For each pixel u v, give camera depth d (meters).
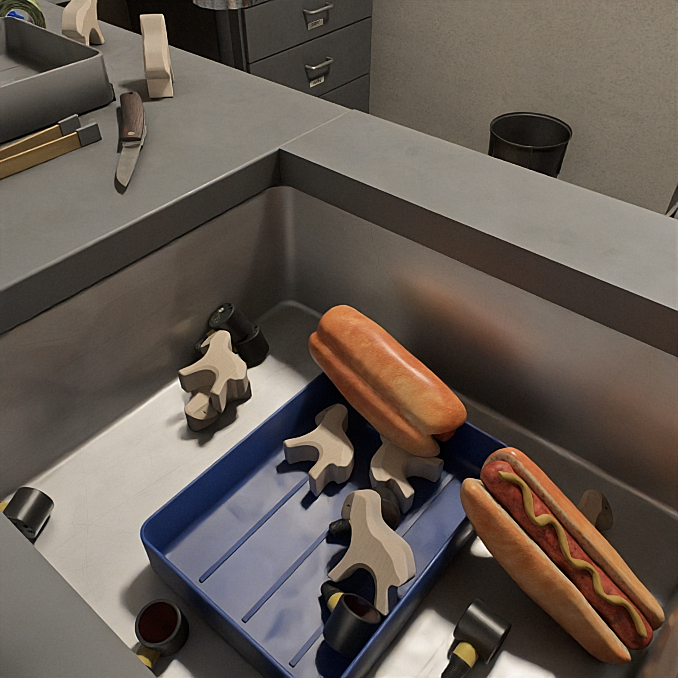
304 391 0.549
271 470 0.541
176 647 0.430
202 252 0.574
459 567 0.482
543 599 0.422
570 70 1.946
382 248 0.572
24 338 0.471
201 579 0.470
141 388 0.591
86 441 0.564
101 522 0.509
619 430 0.508
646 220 0.503
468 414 0.591
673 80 1.784
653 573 0.479
